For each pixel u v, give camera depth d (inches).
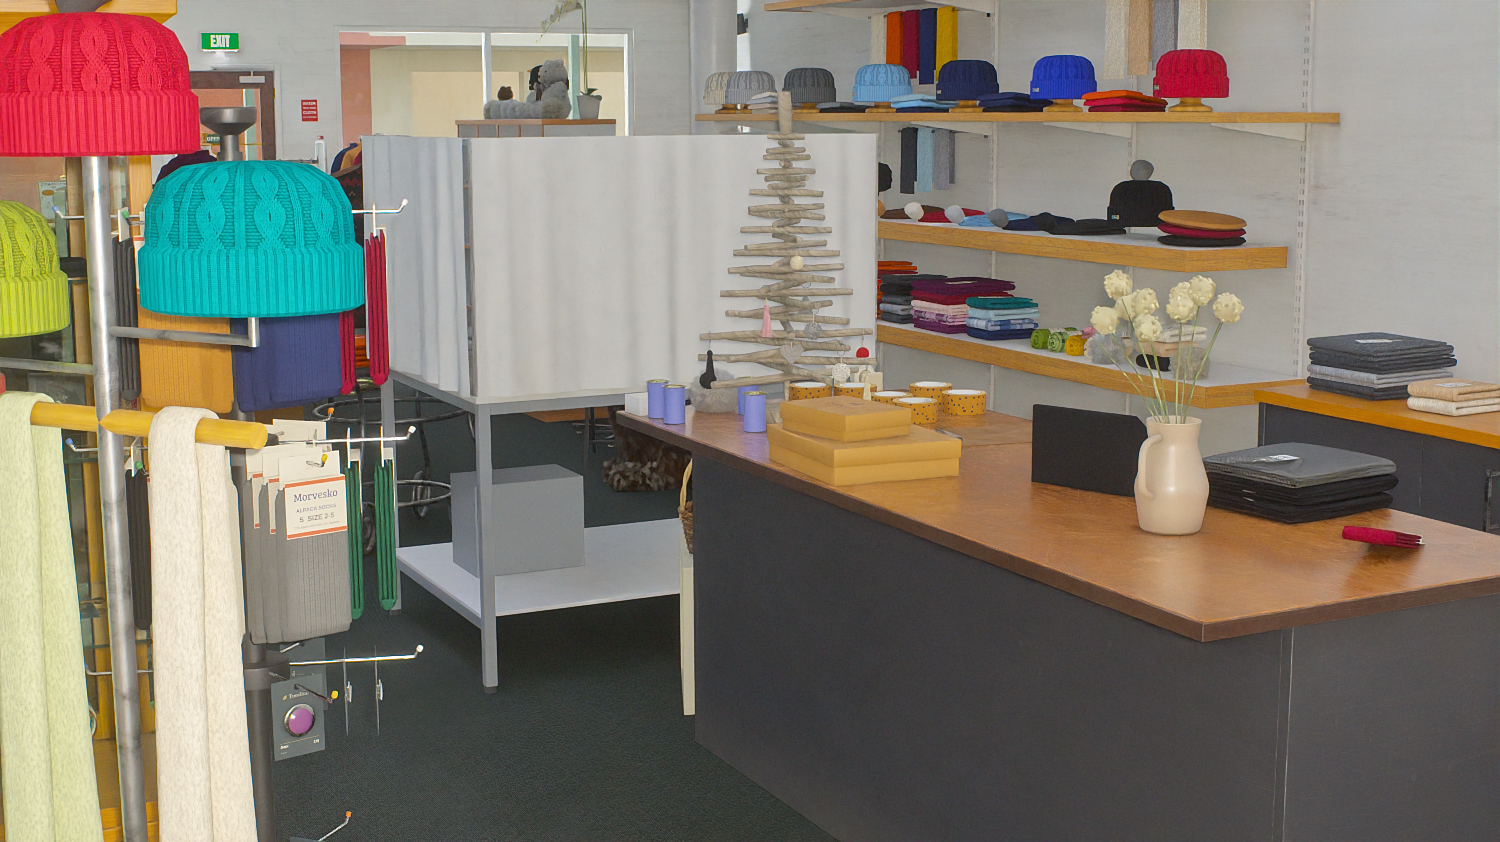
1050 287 269.18
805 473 156.82
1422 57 203.29
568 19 722.89
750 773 187.08
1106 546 129.92
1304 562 124.84
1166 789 127.44
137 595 92.59
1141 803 130.07
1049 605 138.40
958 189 288.89
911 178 289.90
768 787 183.61
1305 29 218.54
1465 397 184.46
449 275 212.51
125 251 90.10
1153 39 235.25
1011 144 275.20
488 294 207.88
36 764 76.40
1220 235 221.64
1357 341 199.61
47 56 68.14
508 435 389.74
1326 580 119.97
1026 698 142.00
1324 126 217.61
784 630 177.92
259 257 65.10
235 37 666.81
